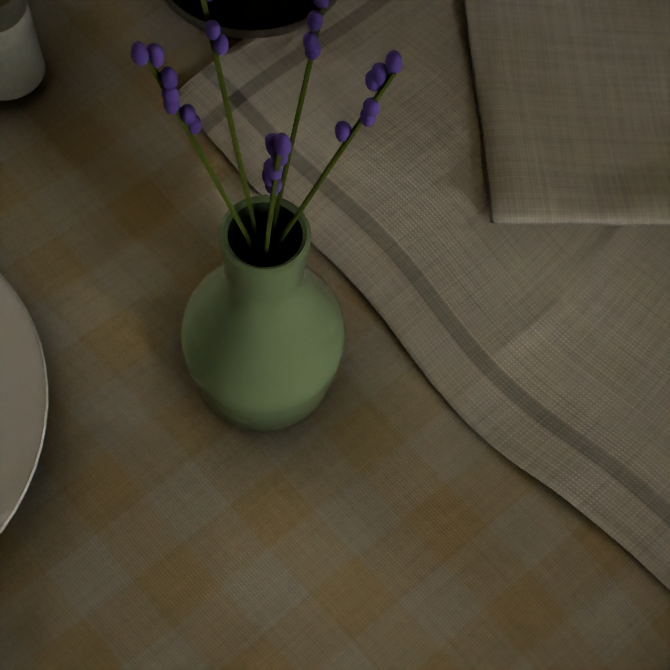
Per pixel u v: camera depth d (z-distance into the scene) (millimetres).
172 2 606
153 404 520
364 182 572
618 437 524
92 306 538
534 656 484
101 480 504
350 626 485
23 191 561
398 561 498
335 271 553
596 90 602
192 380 526
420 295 548
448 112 593
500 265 558
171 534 496
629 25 623
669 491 515
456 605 491
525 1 624
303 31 608
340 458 515
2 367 506
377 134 584
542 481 512
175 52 601
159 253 552
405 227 563
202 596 486
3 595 481
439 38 612
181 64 598
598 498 511
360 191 570
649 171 583
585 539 506
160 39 604
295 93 592
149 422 517
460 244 561
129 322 536
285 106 588
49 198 560
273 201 362
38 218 555
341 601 489
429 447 520
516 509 510
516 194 569
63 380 522
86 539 493
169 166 572
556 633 489
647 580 500
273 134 319
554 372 536
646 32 621
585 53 612
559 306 551
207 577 490
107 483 504
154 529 497
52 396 519
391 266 554
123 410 518
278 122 584
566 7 625
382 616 487
